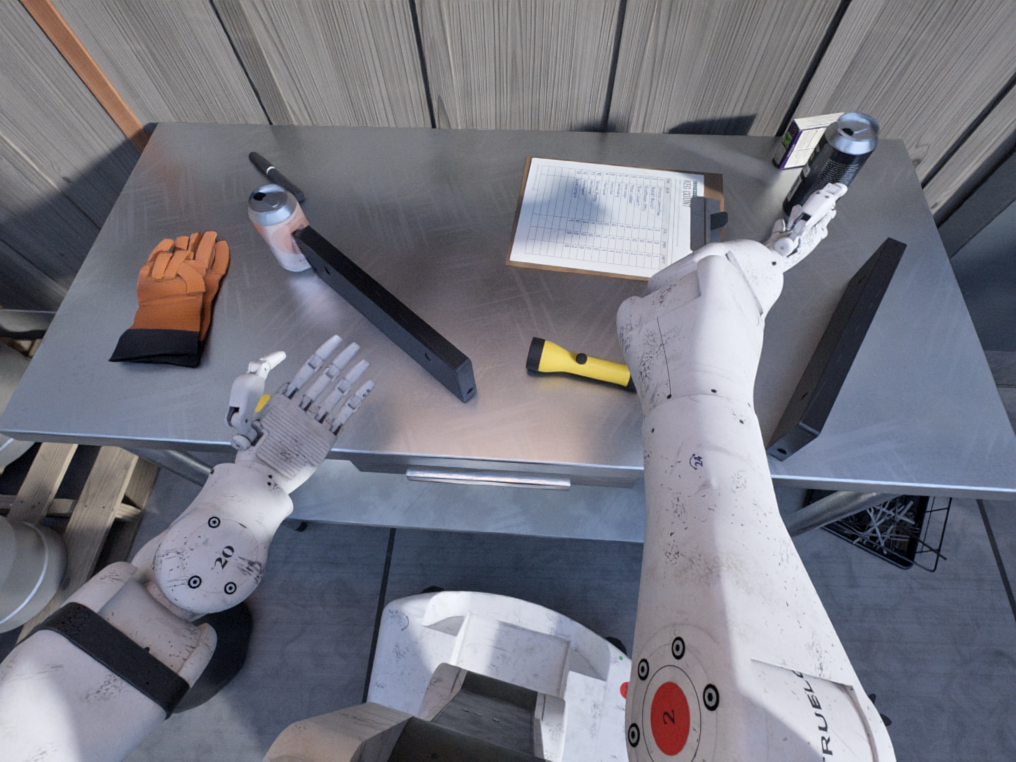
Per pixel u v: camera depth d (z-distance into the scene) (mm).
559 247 793
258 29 825
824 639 263
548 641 1097
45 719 303
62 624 326
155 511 1549
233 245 821
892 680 1305
